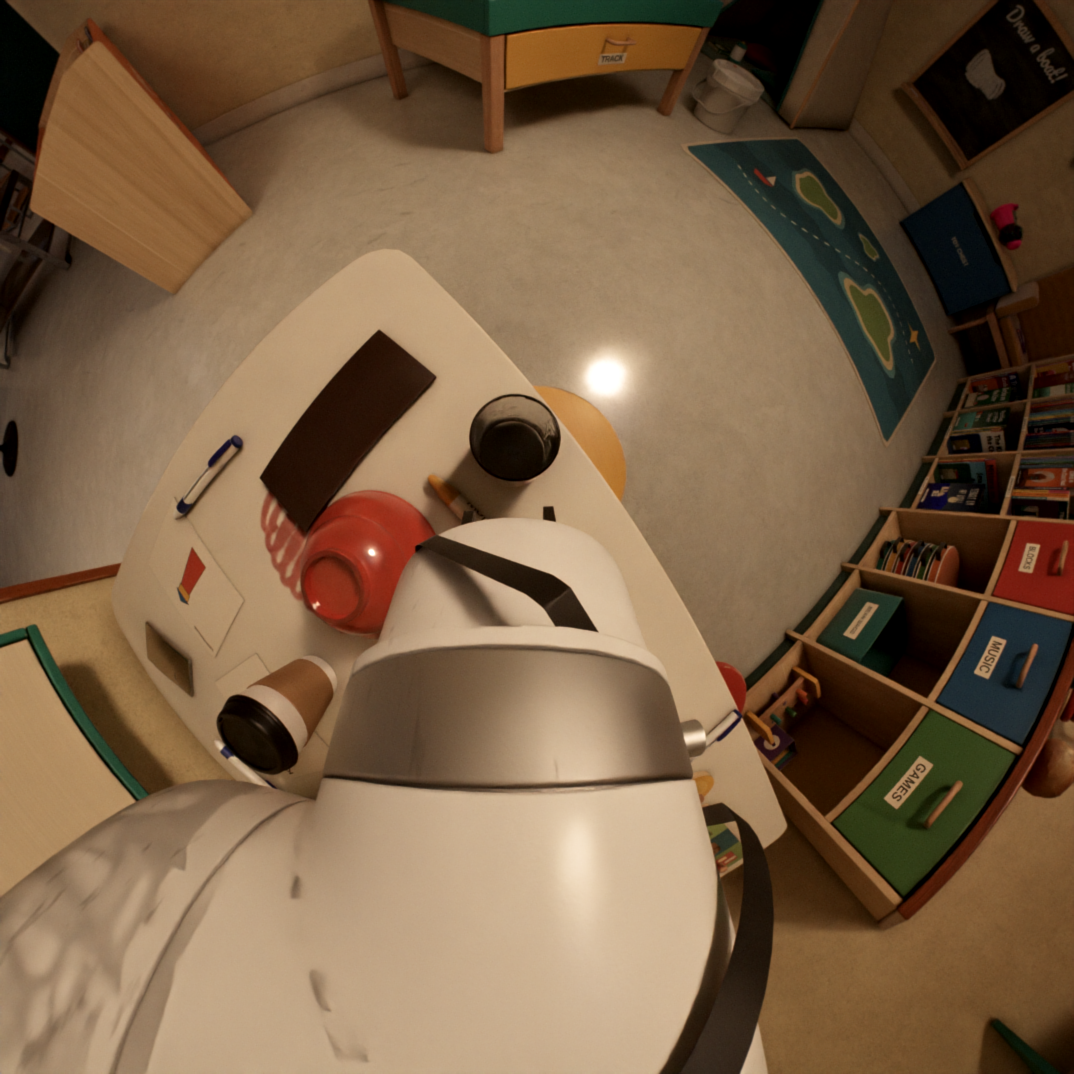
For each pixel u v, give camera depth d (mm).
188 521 213
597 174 597
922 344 708
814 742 719
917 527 657
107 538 676
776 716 707
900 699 395
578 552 83
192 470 207
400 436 218
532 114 525
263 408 206
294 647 238
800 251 643
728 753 283
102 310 496
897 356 718
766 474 774
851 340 706
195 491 200
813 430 761
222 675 239
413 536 207
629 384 723
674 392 730
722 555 802
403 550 199
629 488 762
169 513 209
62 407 541
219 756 256
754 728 780
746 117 494
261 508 219
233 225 519
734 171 576
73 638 158
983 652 250
